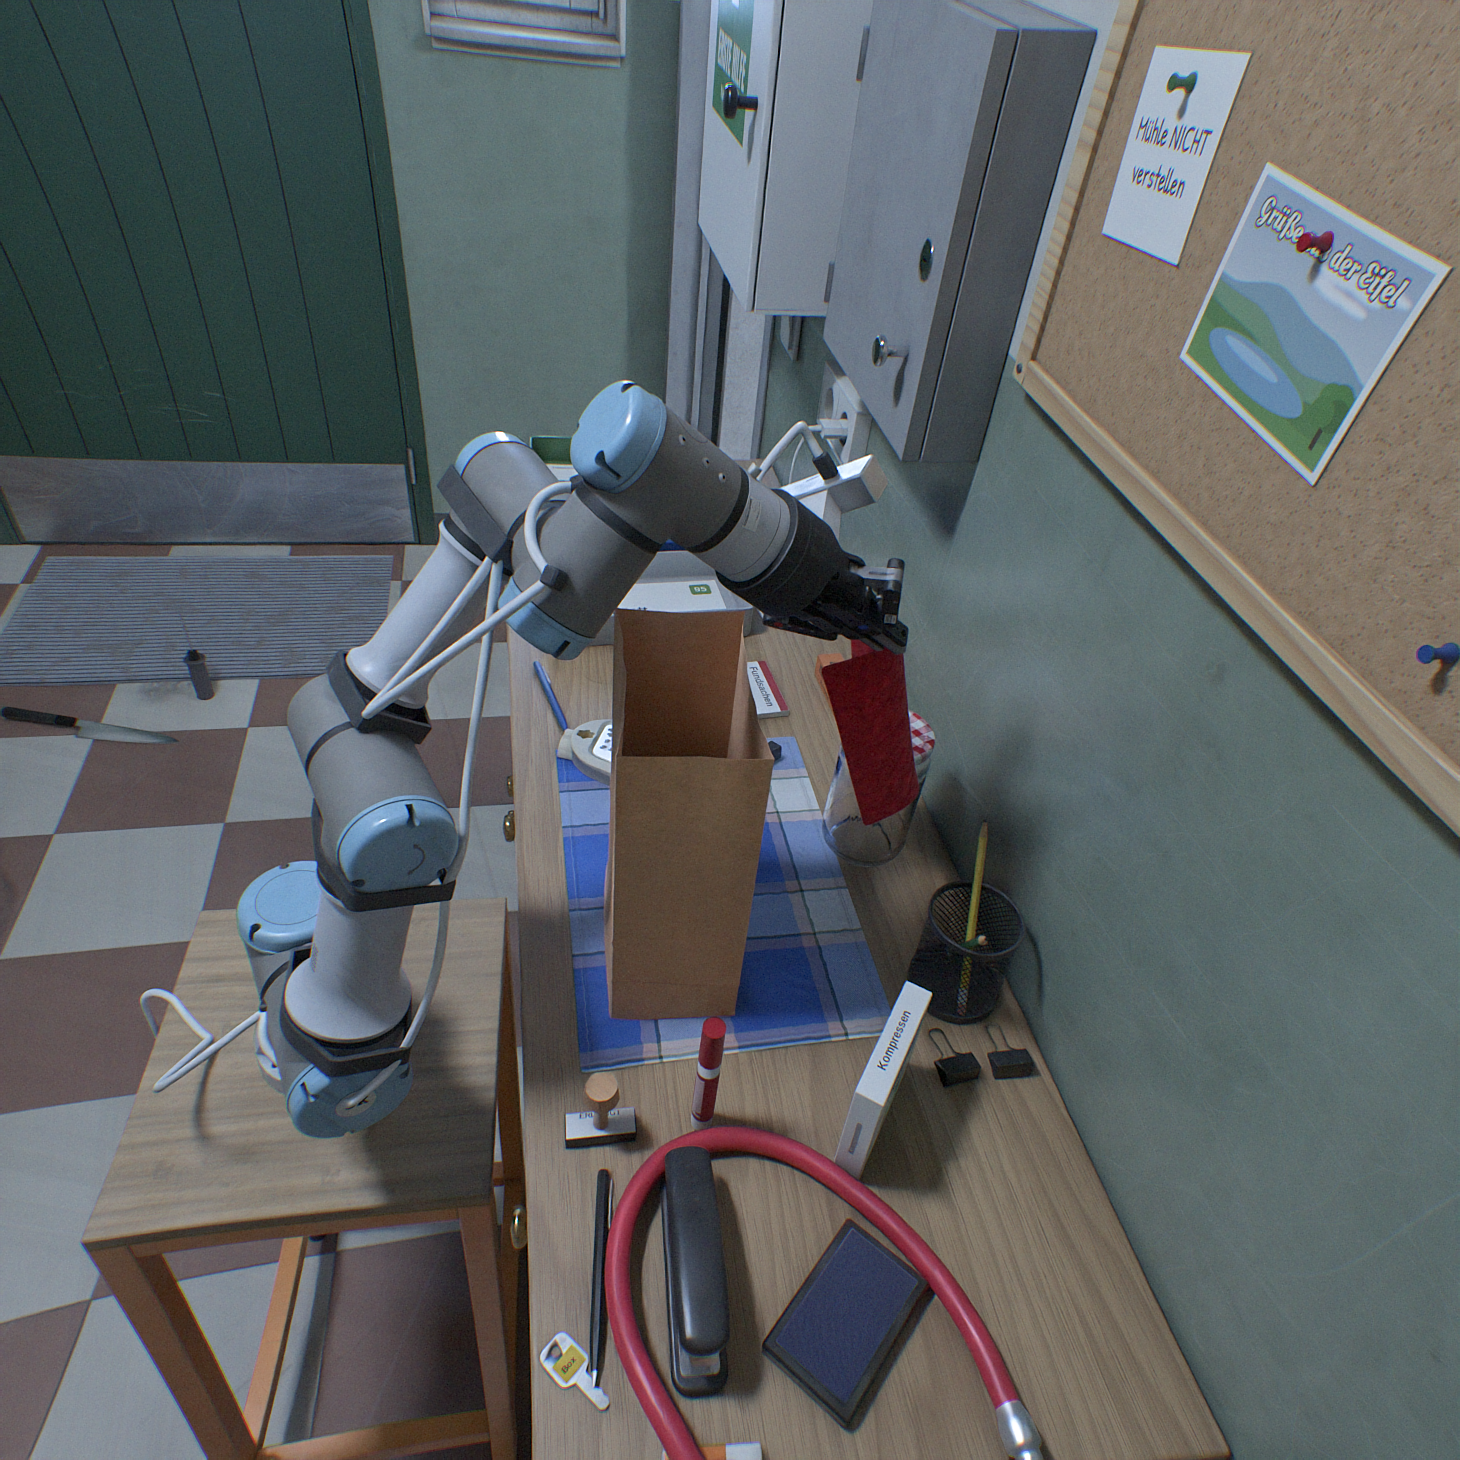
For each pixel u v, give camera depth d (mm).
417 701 750
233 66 2253
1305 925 601
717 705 905
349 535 2959
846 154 1129
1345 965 575
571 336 2716
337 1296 1507
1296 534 576
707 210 1395
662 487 610
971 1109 861
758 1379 700
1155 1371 729
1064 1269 772
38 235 2392
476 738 689
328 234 2466
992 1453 683
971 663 1011
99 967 1876
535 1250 747
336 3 2215
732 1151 814
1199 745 683
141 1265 911
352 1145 936
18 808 2138
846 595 725
